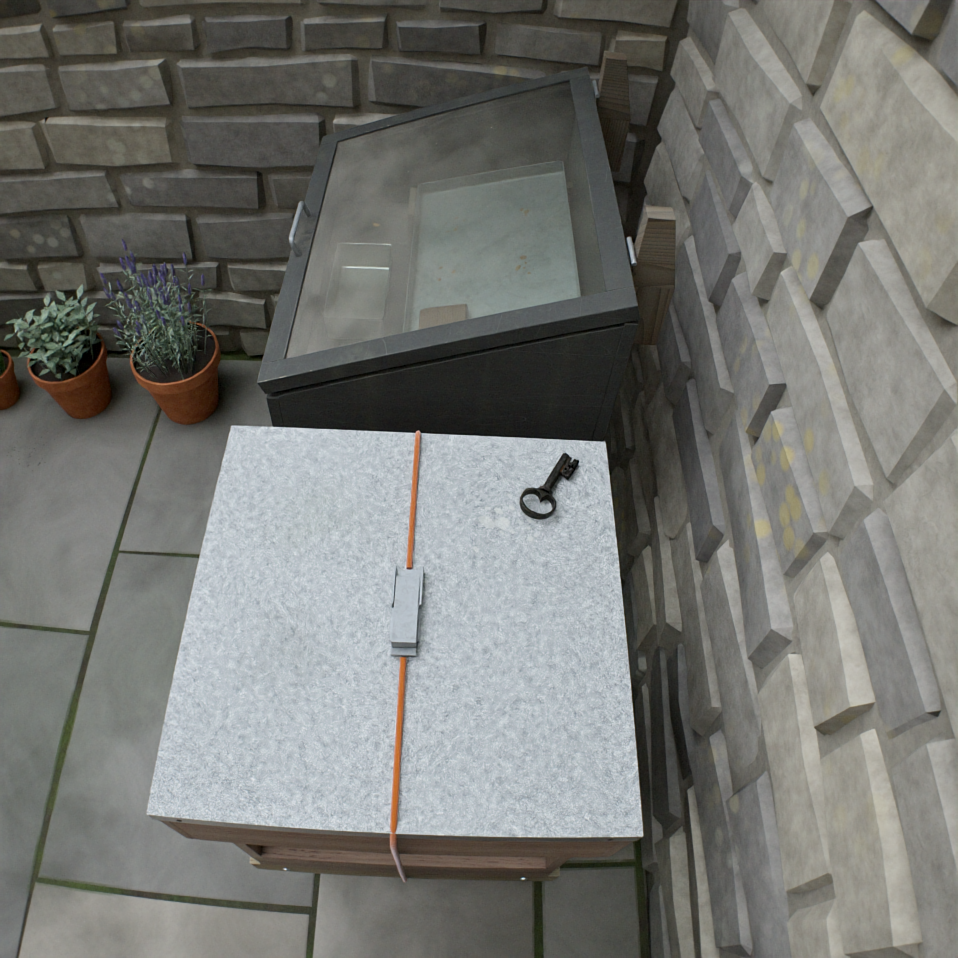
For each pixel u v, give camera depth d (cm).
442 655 83.0
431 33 145.9
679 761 134.0
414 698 80.0
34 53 146.8
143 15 142.9
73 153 167.9
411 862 106.4
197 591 85.9
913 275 66.6
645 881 148.5
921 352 66.8
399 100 159.3
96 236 188.2
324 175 145.4
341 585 87.4
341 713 78.6
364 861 106.1
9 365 202.0
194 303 209.8
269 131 164.9
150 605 176.7
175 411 202.6
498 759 76.6
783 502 95.7
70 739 156.3
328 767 75.2
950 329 64.1
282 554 89.4
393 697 79.9
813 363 89.0
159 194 178.8
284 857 105.8
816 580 86.9
